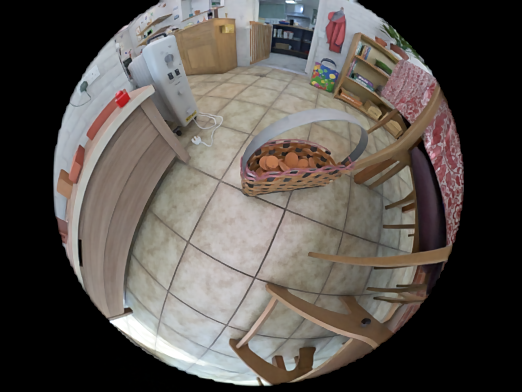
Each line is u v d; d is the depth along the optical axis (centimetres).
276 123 20.6
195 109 61.2
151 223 46.3
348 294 33.6
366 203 53.6
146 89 19.7
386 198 55.0
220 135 68.3
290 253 44.9
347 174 60.6
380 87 61.6
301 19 142.7
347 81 88.8
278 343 22.4
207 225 48.6
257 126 71.8
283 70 124.5
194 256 42.6
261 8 117.6
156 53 18.1
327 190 56.4
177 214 49.5
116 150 20.7
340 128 76.7
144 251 39.7
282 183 41.5
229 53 97.8
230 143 65.9
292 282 39.5
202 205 51.9
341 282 37.5
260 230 48.7
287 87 98.2
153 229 45.3
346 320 12.7
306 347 17.9
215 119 74.5
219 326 27.6
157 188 54.0
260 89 93.4
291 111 80.1
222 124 72.3
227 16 48.7
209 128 70.9
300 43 152.3
